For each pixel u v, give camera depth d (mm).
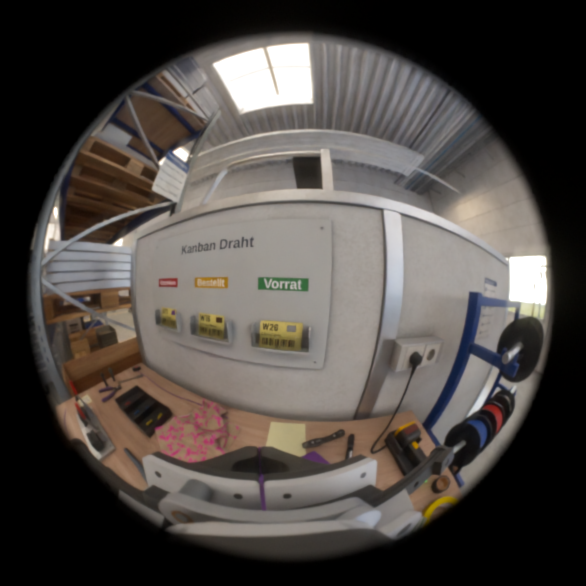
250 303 380
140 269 462
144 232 431
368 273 348
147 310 474
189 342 427
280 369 407
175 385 447
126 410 185
